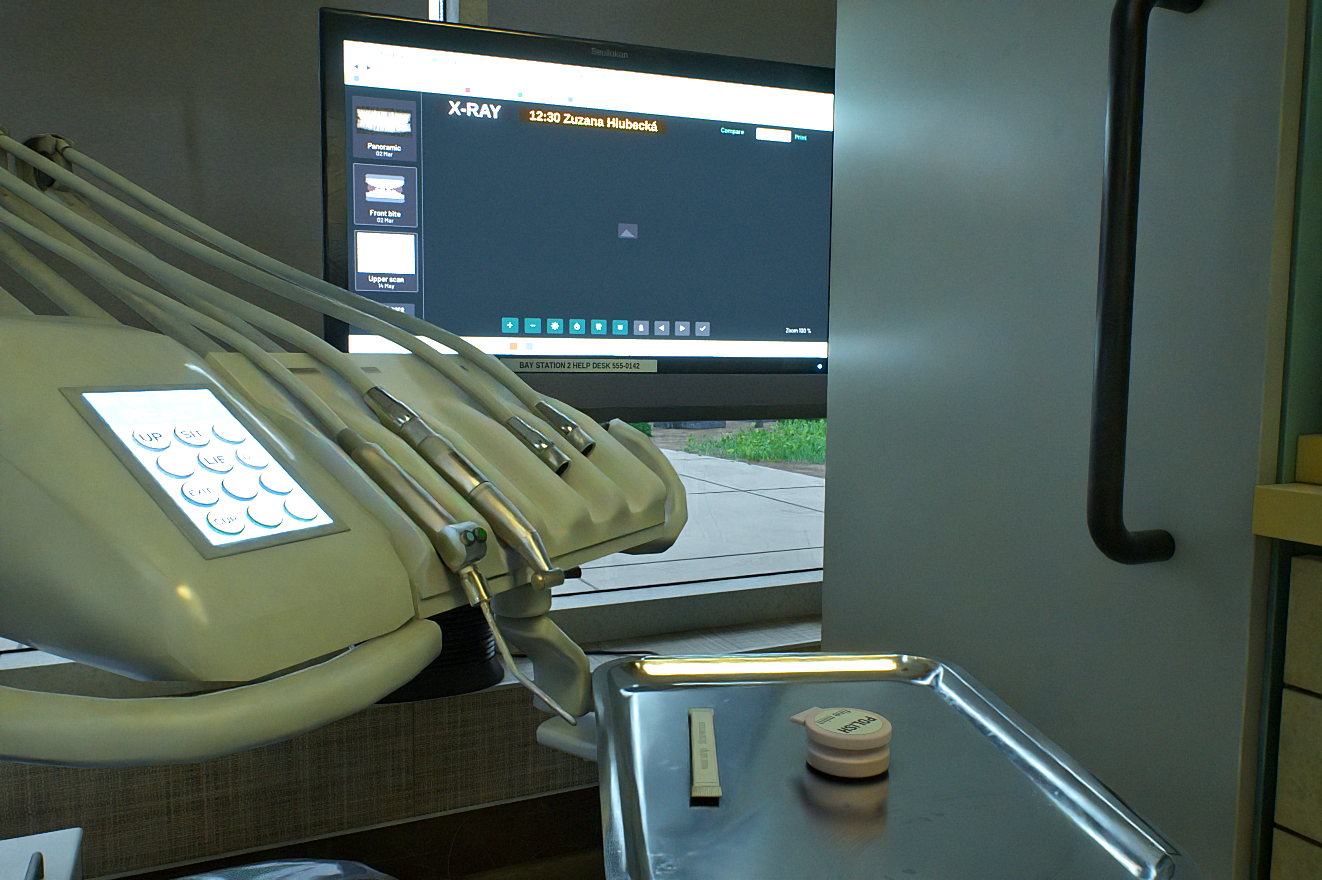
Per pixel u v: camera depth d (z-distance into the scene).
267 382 0.533
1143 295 0.681
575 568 0.518
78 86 1.511
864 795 0.489
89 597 0.385
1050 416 0.758
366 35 0.892
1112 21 0.620
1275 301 0.604
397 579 0.457
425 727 1.598
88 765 0.337
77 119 1.514
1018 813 0.472
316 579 0.421
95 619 0.384
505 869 1.662
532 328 0.965
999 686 0.814
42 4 1.483
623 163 0.981
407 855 1.595
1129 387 0.693
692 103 1.000
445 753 1.616
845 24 0.977
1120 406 0.631
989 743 0.555
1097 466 0.638
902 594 0.923
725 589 2.029
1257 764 0.637
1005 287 0.796
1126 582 0.700
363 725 1.554
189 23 1.569
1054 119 0.746
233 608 0.382
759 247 1.038
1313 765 0.600
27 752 0.335
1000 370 0.803
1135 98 0.614
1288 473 0.618
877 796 0.488
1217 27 0.627
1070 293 0.737
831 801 0.482
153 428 0.432
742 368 1.044
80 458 0.403
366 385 0.562
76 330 0.476
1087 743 0.735
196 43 1.575
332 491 0.473
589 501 0.622
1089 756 0.733
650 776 0.508
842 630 1.011
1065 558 0.748
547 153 0.955
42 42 1.487
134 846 1.427
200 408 0.467
